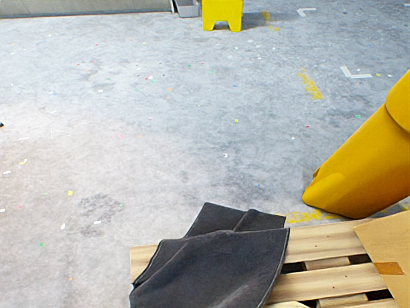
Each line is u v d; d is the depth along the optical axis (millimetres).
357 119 793
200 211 614
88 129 752
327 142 741
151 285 380
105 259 554
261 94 846
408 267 341
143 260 413
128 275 538
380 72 920
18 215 605
